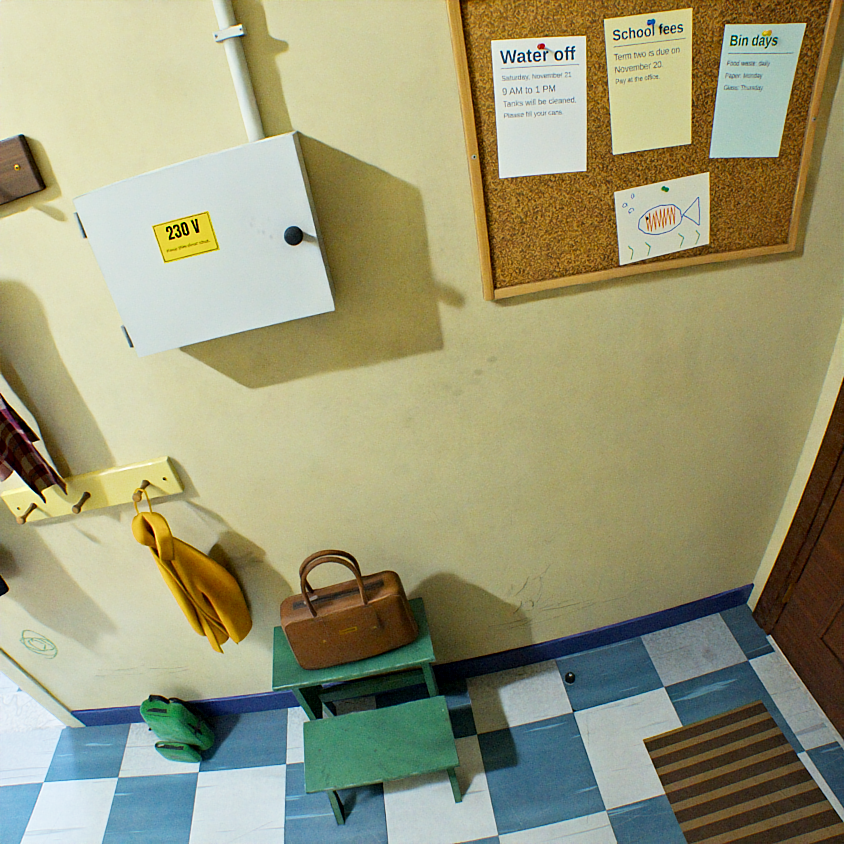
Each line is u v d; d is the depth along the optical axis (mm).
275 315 818
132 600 1290
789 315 1012
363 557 1271
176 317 799
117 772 1502
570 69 717
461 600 1408
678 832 1138
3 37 613
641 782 1258
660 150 796
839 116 785
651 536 1356
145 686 1532
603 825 1193
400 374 1002
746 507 1346
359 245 857
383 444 1088
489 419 1081
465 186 819
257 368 963
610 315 975
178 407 989
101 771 1508
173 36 646
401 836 1263
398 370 997
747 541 1436
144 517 1026
